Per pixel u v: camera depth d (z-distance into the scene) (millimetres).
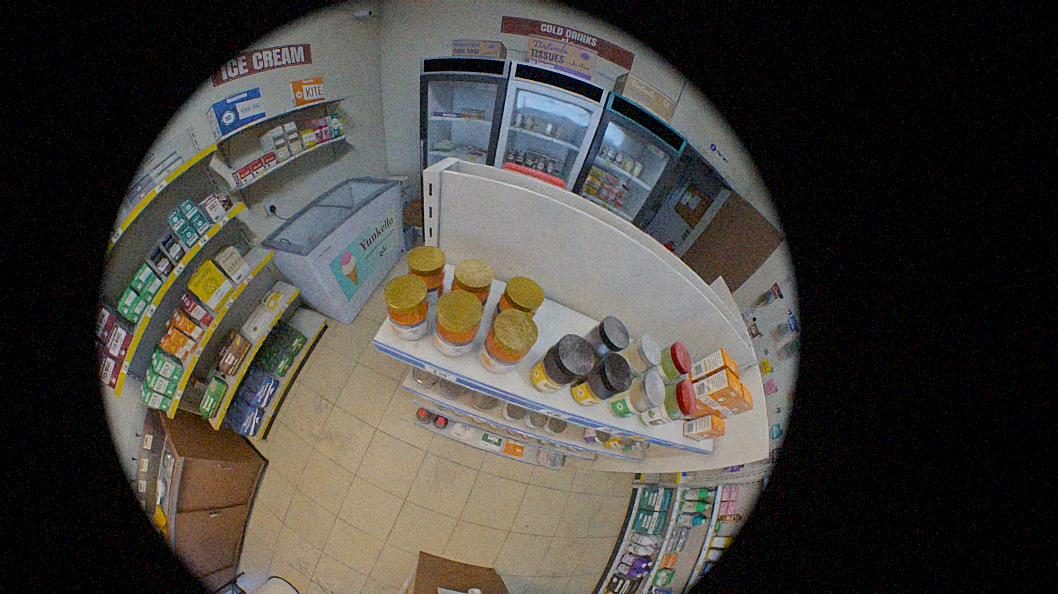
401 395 1480
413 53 696
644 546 557
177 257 366
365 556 848
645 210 912
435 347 370
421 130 1097
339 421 1342
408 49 652
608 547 813
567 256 335
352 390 1467
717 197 588
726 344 220
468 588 589
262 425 1111
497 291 441
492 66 542
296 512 932
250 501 799
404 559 872
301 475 1095
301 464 1137
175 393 446
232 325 994
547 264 371
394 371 1566
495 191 289
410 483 1177
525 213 302
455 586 595
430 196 329
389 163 1936
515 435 931
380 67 836
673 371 280
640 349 278
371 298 1891
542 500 1121
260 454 1099
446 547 945
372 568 798
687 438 269
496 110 829
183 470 332
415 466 1239
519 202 289
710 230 797
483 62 528
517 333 271
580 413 319
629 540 725
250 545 619
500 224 341
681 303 258
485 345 311
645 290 295
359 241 1383
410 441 1323
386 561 848
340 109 939
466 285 308
